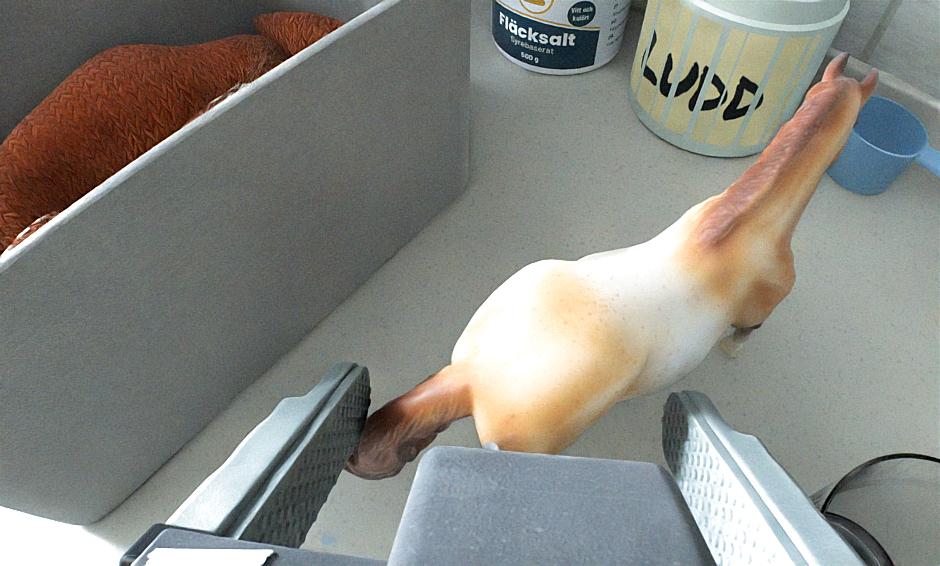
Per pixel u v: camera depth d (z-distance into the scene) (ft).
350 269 0.956
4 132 0.901
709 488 0.453
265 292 0.806
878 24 1.301
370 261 0.994
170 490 0.823
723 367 0.932
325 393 0.510
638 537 0.174
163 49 0.949
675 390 0.911
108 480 0.743
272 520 0.353
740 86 1.034
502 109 1.295
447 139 0.968
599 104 1.302
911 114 1.091
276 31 1.112
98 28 0.944
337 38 0.646
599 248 1.072
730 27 0.951
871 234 1.086
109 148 0.904
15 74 0.868
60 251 0.508
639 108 1.242
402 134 0.855
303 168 0.724
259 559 0.244
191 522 0.315
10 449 0.573
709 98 1.078
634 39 1.445
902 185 1.161
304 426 0.446
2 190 0.790
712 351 0.949
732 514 0.407
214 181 0.619
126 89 0.881
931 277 1.027
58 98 0.837
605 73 1.366
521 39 1.303
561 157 1.207
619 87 1.336
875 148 1.032
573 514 0.185
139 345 0.661
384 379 0.927
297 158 0.705
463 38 0.844
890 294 1.007
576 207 1.129
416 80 0.808
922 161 1.026
